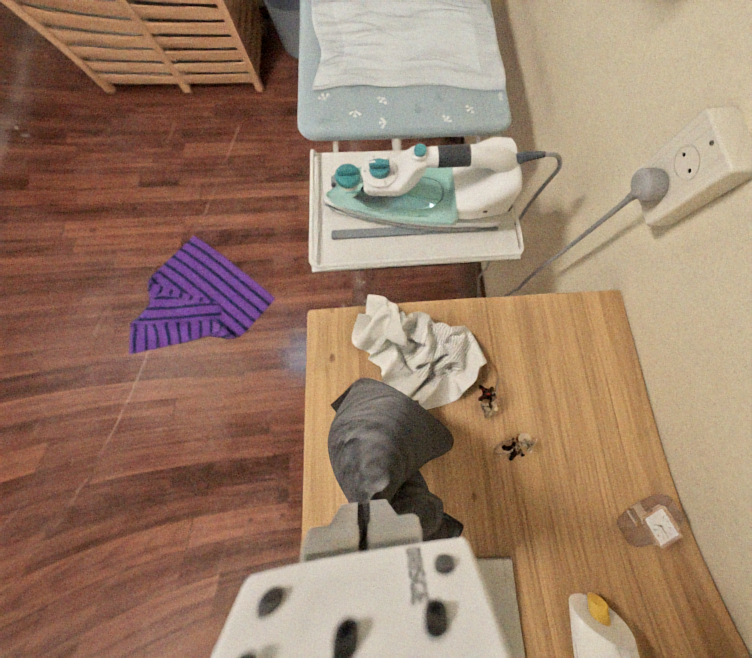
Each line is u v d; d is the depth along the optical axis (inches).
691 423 18.85
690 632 18.57
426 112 28.52
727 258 16.30
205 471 49.36
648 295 21.31
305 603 4.36
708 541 19.03
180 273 57.70
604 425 20.94
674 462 20.21
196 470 49.35
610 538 19.23
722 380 16.95
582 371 21.84
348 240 25.46
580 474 20.06
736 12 15.65
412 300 58.30
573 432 20.73
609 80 23.85
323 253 25.05
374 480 7.91
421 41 30.73
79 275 56.90
